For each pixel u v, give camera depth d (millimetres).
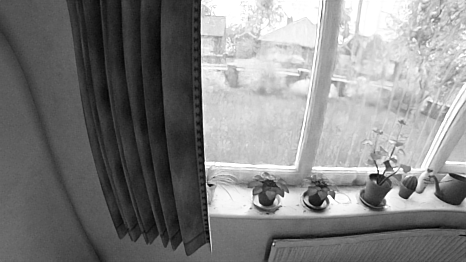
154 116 493
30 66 602
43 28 551
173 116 484
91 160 769
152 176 591
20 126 615
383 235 887
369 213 786
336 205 834
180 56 452
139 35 439
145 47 414
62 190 824
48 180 742
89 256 995
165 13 379
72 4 374
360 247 923
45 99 655
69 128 708
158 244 982
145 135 535
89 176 805
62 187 825
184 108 508
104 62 465
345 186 962
